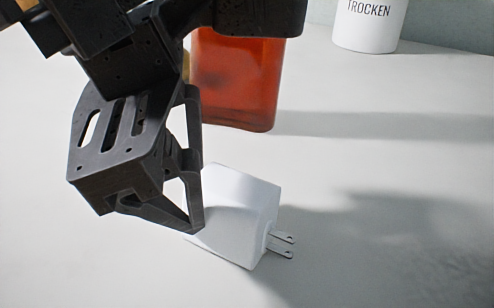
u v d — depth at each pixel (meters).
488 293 0.287
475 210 0.363
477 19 0.748
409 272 0.298
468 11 0.749
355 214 0.347
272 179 0.380
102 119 0.227
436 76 0.633
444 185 0.392
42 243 0.297
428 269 0.301
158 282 0.275
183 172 0.233
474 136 0.478
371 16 0.676
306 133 0.457
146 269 0.283
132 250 0.297
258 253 0.288
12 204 0.329
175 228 0.279
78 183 0.193
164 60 0.231
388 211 0.353
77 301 0.259
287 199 0.357
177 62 0.232
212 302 0.265
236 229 0.276
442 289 0.287
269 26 0.214
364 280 0.288
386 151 0.436
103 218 0.322
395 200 0.367
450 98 0.566
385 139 0.458
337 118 0.493
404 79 0.614
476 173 0.413
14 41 0.635
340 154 0.425
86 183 0.194
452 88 0.597
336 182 0.383
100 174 0.191
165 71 0.235
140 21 0.221
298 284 0.281
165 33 0.223
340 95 0.550
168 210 0.266
